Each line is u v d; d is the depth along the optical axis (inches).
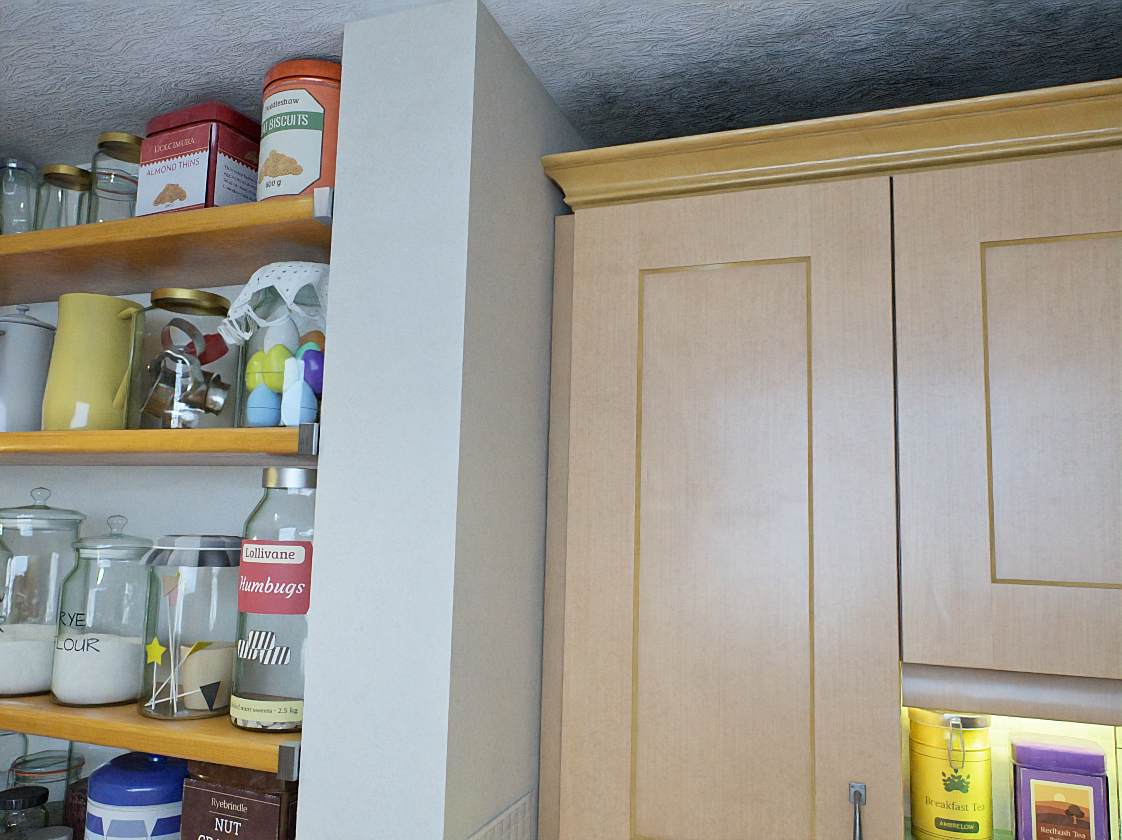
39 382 50.25
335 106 42.63
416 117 38.16
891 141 39.83
